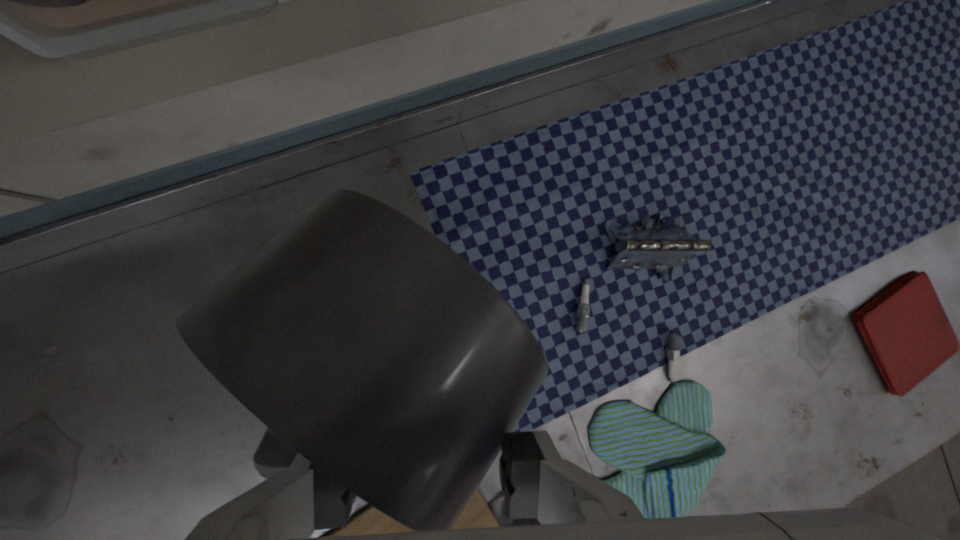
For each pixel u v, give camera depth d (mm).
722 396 559
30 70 166
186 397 432
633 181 536
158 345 428
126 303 422
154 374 427
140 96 207
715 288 558
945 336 618
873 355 602
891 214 619
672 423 531
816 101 594
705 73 559
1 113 183
